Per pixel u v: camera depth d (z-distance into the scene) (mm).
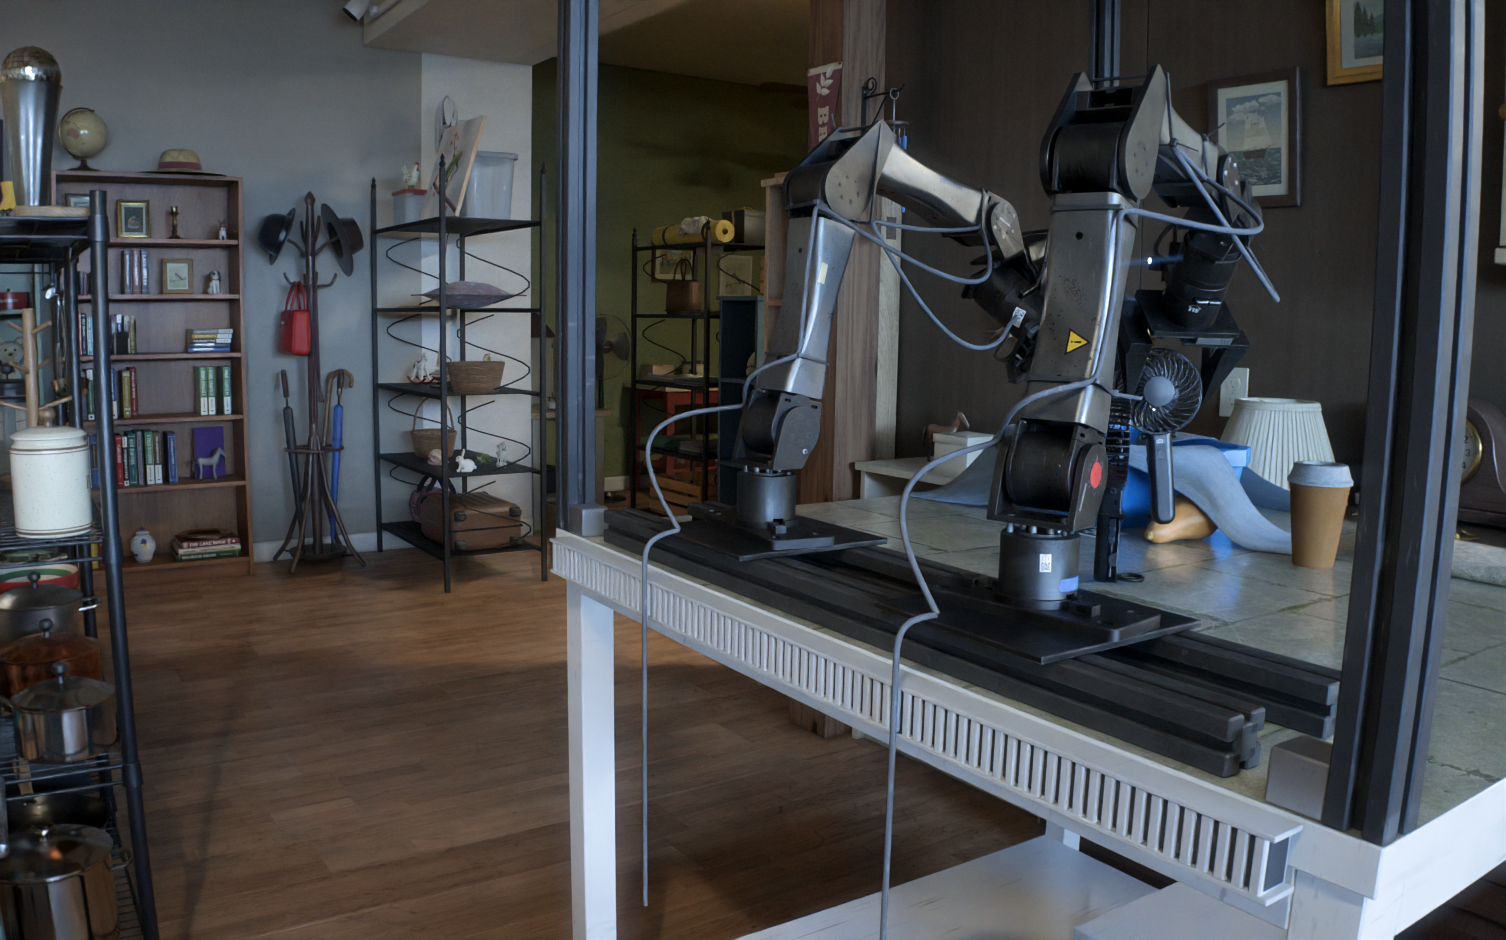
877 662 952
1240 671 815
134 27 4783
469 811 2733
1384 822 593
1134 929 1502
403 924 2195
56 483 1627
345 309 5502
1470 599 1161
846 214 1225
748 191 8161
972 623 891
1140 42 2696
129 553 5044
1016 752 794
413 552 5704
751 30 6480
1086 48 2831
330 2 5258
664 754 3134
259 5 5076
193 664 3792
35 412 2121
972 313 3235
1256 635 1027
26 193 2050
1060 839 2097
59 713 1666
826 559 1249
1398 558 582
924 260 3380
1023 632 866
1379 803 596
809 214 1248
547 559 5607
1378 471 589
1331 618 1087
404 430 5748
